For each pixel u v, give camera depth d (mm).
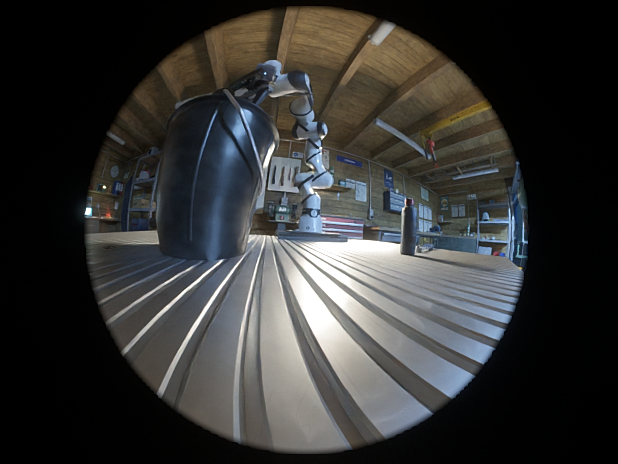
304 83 312
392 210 2199
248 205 244
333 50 441
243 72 650
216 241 191
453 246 2064
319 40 338
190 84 506
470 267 145
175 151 125
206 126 133
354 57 437
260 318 75
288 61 601
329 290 131
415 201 2542
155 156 1028
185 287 86
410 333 56
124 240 130
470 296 59
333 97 981
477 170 990
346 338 61
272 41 328
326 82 881
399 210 2379
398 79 565
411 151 1784
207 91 742
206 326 63
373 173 2214
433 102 600
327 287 138
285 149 1839
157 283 69
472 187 1616
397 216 2373
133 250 110
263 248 444
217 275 133
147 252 129
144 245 162
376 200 2229
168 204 138
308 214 834
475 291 62
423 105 737
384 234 1507
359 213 2144
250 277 147
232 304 85
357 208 2134
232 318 68
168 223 142
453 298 76
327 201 2008
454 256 296
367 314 84
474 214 1648
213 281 116
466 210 1913
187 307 62
